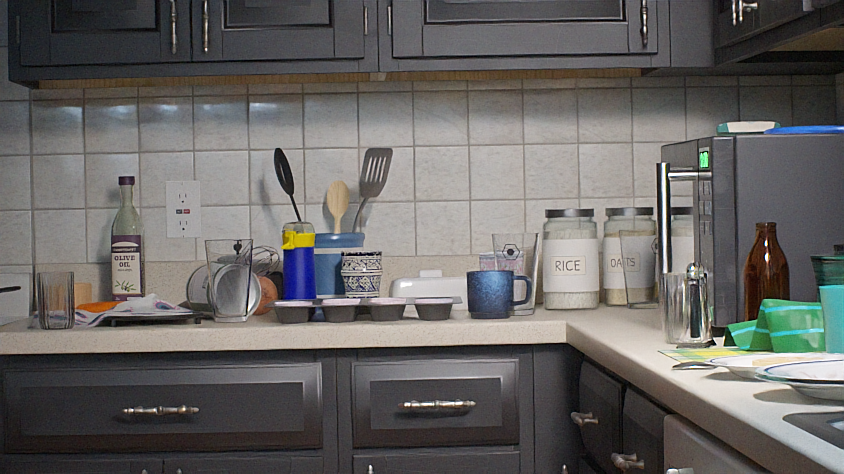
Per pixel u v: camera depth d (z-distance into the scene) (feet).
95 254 14.088
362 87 14.136
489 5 13.107
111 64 13.083
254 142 14.116
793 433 6.078
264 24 13.076
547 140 14.185
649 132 14.209
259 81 14.092
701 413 7.401
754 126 11.487
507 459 12.167
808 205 10.283
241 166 14.115
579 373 12.241
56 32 13.014
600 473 11.117
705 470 7.591
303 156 14.132
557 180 14.191
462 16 13.115
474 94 14.163
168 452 12.163
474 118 14.166
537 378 12.232
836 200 10.288
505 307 12.330
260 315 13.361
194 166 14.107
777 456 6.058
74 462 12.079
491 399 12.159
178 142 14.098
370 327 12.086
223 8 13.044
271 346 12.067
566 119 14.188
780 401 7.039
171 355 12.156
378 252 13.250
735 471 6.983
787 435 6.031
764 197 10.275
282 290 13.631
